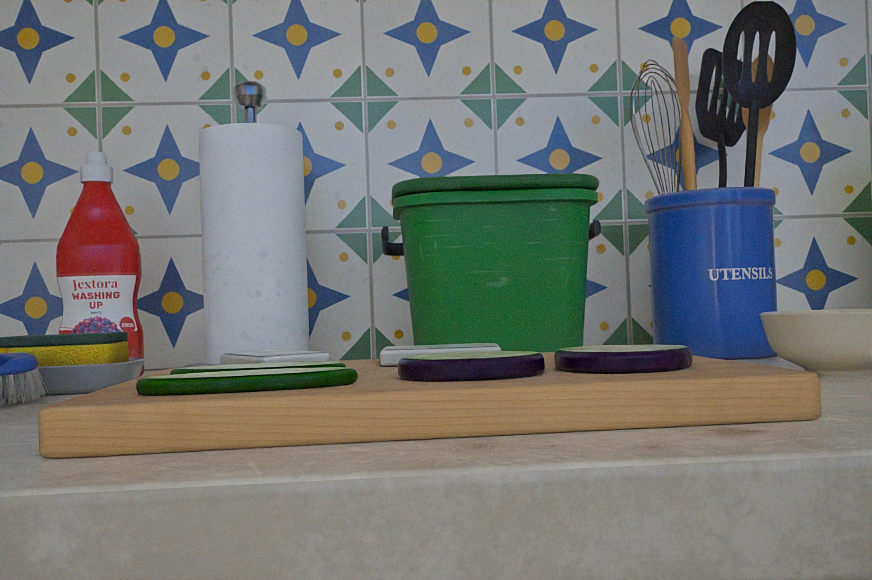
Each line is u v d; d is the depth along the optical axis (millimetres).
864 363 569
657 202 807
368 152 940
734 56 781
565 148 953
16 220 917
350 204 937
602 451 326
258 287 763
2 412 549
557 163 952
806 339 575
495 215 713
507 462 310
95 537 291
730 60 780
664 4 963
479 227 713
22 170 918
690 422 380
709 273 773
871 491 307
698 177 961
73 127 922
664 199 798
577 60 956
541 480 301
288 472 306
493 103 949
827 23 974
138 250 821
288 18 938
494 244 714
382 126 942
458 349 527
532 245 716
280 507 295
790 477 306
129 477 308
